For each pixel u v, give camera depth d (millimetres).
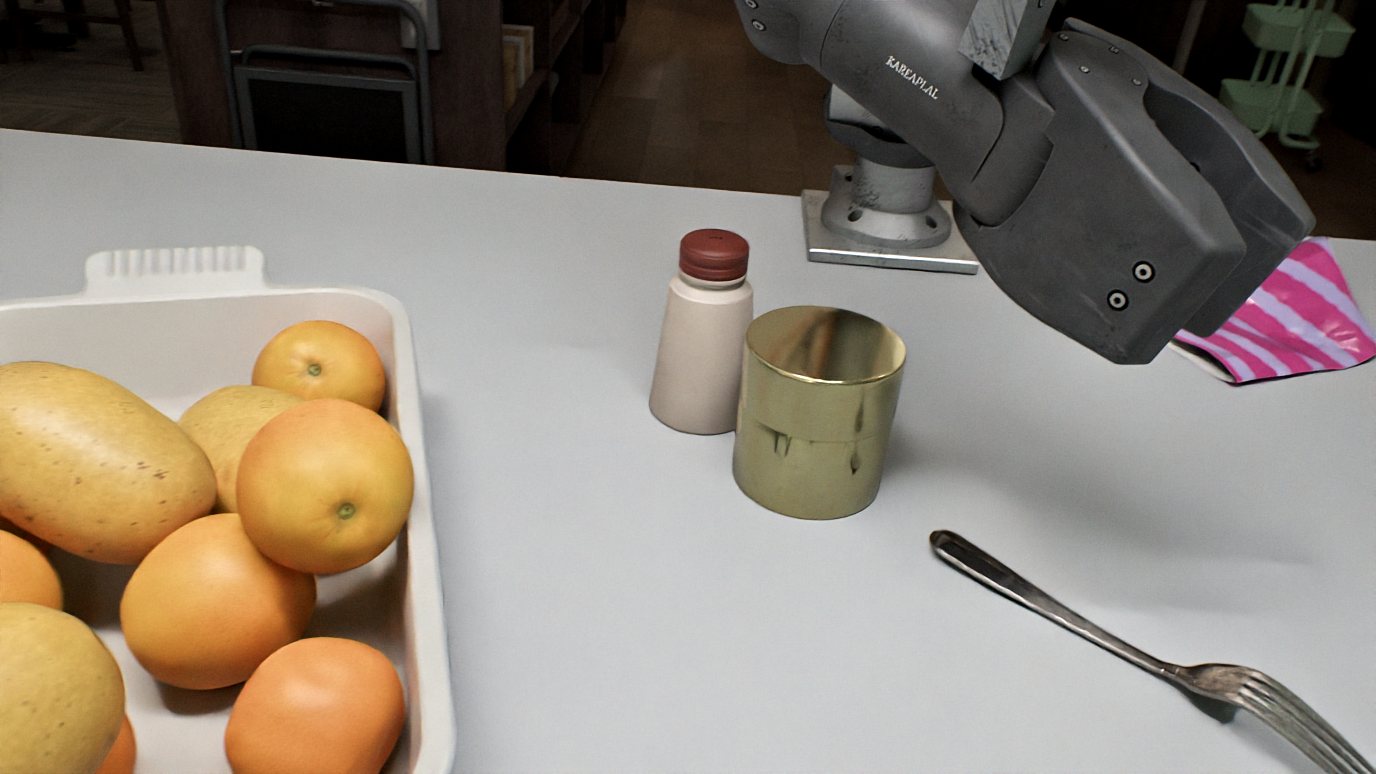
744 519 538
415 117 2047
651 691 436
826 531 534
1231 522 565
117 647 428
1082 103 390
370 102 2035
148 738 391
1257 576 527
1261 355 716
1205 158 418
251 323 559
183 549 387
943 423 630
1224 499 582
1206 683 442
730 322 573
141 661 386
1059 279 407
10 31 4121
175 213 819
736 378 592
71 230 780
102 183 860
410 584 379
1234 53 4609
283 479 366
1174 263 372
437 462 563
